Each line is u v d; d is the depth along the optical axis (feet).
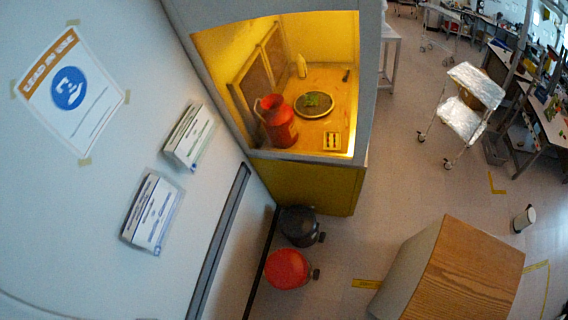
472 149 5.425
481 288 1.608
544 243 2.031
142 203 1.600
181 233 2.338
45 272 0.605
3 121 0.376
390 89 7.751
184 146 2.038
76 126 1.053
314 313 4.148
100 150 1.303
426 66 8.509
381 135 6.804
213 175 2.963
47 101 0.758
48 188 0.810
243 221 3.985
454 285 1.886
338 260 4.866
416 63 8.784
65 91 0.902
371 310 3.417
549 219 2.298
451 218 2.520
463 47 9.106
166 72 1.912
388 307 2.653
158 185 1.726
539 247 2.145
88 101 1.130
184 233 2.393
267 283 4.889
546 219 2.422
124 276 1.439
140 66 1.578
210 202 2.927
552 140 1.936
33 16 0.371
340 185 3.866
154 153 1.912
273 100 3.259
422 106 7.102
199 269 2.667
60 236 0.859
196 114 2.163
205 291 2.670
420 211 4.967
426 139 6.232
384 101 7.694
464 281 1.842
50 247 0.735
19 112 0.520
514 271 1.375
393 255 4.524
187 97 2.290
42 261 0.614
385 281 3.981
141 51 1.542
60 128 0.909
